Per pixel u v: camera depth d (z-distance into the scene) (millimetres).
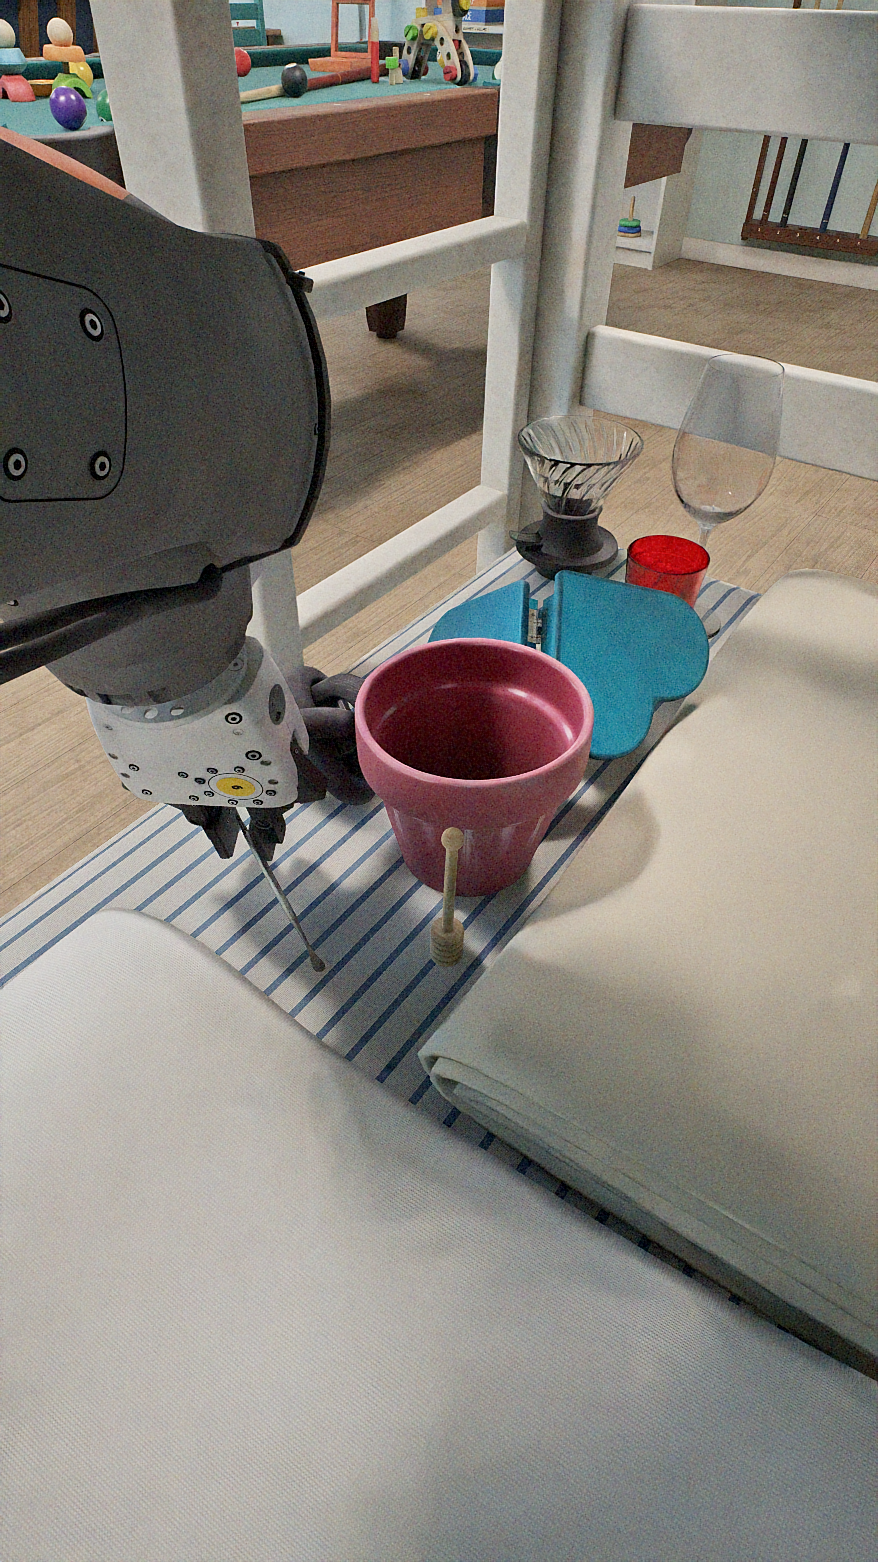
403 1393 335
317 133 1340
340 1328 351
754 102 675
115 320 183
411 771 462
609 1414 328
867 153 3444
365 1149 409
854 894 502
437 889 560
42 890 571
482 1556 298
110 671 344
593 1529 301
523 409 912
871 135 644
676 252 3994
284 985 509
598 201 774
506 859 526
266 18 4605
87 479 185
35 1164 375
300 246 1434
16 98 1706
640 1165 394
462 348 3007
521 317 840
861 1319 352
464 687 571
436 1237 380
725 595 841
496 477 960
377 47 2074
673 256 3985
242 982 454
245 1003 447
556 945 479
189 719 398
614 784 641
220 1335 348
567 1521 303
